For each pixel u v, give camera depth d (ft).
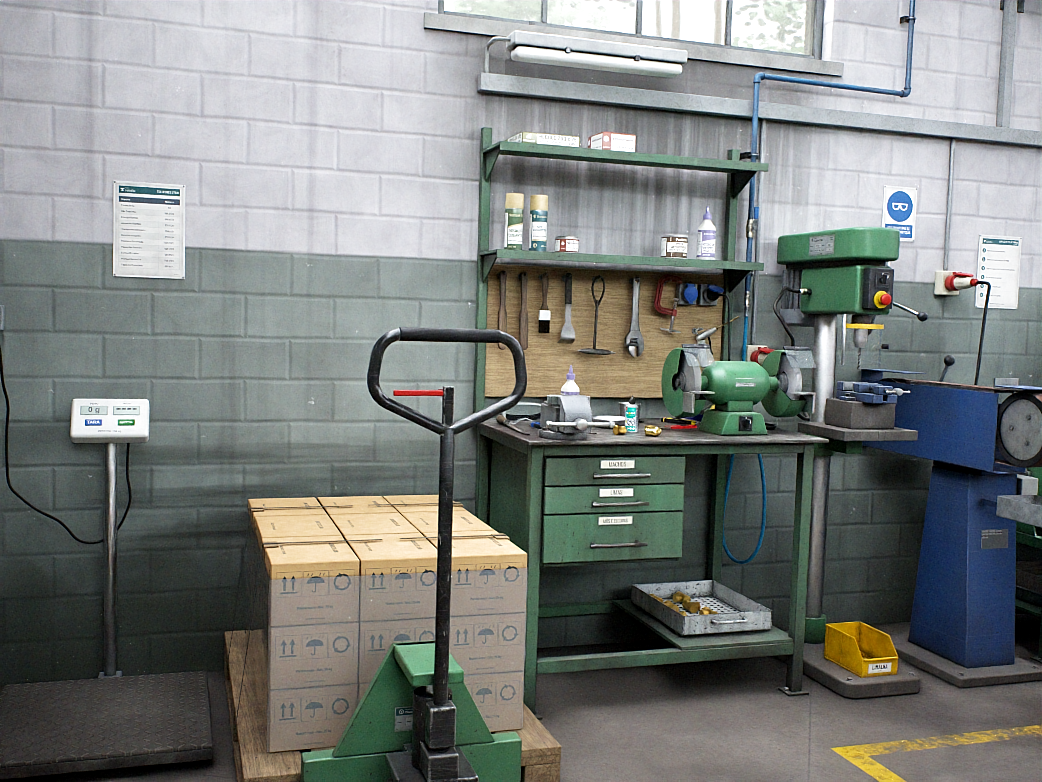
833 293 12.512
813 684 12.232
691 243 13.468
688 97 13.137
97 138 11.241
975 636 12.655
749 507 14.029
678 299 13.178
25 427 11.246
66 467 11.401
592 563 11.013
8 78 10.937
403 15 12.128
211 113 11.572
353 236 12.150
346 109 12.014
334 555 8.981
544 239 12.232
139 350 11.536
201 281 11.677
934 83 14.397
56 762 9.067
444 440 7.490
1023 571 14.109
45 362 11.256
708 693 11.827
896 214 14.349
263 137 11.760
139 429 11.048
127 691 10.680
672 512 11.180
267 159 11.791
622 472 10.965
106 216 11.328
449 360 12.614
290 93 11.812
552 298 12.844
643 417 13.452
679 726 10.836
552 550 10.793
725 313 13.512
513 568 9.263
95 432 10.903
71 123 11.152
